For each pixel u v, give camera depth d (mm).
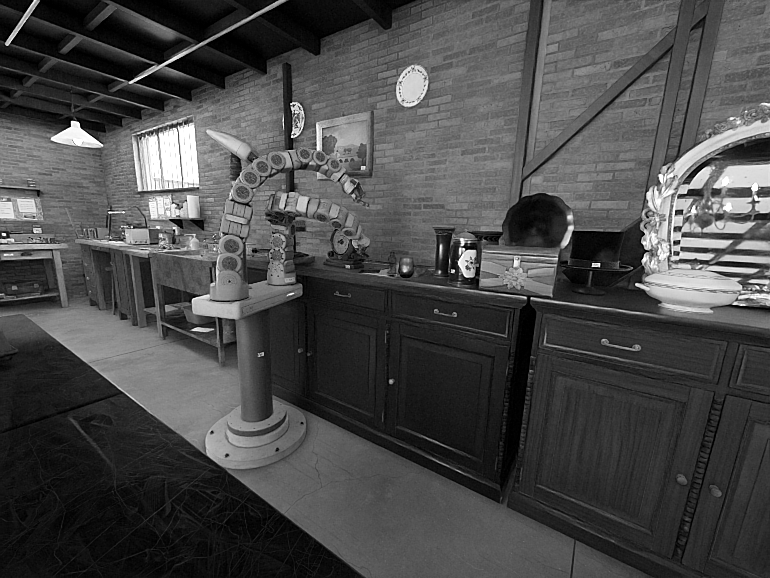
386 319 1690
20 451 393
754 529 1015
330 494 1494
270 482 1553
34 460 379
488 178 1869
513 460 1655
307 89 2517
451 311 1477
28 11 1966
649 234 1316
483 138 1852
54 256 4280
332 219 1528
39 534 291
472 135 1880
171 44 2513
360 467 1666
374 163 2282
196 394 2319
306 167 1613
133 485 348
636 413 1142
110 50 2630
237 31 2315
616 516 1233
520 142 1697
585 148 1592
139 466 375
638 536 1195
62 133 3069
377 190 2303
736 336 959
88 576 258
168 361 2846
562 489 1327
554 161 1672
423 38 1954
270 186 2928
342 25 2209
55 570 262
